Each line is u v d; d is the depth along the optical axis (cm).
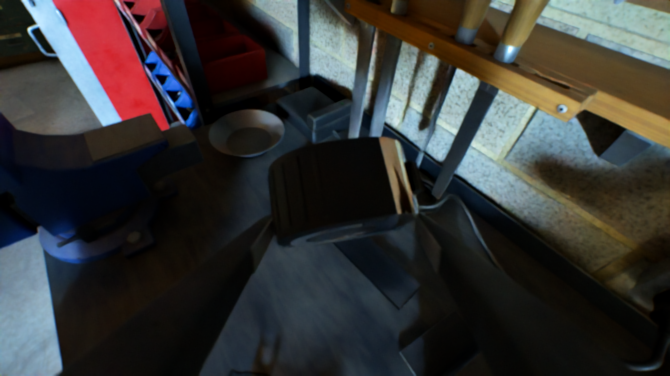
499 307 8.1
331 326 38.9
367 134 66.9
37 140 37.7
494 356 7.7
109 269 42.2
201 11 89.3
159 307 8.3
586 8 31.4
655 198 33.6
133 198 44.4
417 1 37.7
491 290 8.9
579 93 24.0
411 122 58.3
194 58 58.5
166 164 46.1
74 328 36.9
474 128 32.9
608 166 35.8
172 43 78.5
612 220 37.9
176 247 45.2
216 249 45.4
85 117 204.4
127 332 7.3
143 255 43.9
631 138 25.9
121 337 7.2
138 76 132.5
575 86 24.8
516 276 45.5
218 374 34.6
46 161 35.8
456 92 47.7
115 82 128.4
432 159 58.0
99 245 42.7
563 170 40.0
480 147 49.0
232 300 10.1
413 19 33.2
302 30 69.6
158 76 117.4
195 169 56.3
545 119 39.1
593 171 37.3
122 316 38.2
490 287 9.1
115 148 39.9
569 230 42.8
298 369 35.4
